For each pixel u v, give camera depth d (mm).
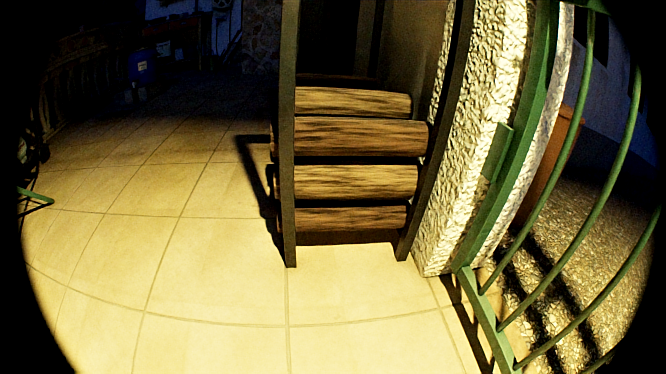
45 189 633
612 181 169
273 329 452
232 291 512
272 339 432
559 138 544
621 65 885
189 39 3056
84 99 1656
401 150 480
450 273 608
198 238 626
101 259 480
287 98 368
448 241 519
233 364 371
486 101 356
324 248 653
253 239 652
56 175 743
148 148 1028
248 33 2315
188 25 2573
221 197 783
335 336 453
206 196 779
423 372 387
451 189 476
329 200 582
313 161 511
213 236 641
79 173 790
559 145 555
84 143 1057
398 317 500
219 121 1336
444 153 499
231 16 3004
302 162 505
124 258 511
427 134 474
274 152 450
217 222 687
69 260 425
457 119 445
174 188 793
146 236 593
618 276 140
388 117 587
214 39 3157
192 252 583
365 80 808
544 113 365
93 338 289
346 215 561
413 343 444
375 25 756
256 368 374
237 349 400
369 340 450
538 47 255
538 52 259
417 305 524
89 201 656
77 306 329
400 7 671
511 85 329
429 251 558
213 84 2166
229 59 2857
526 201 692
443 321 490
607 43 804
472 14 312
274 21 2307
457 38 340
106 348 289
